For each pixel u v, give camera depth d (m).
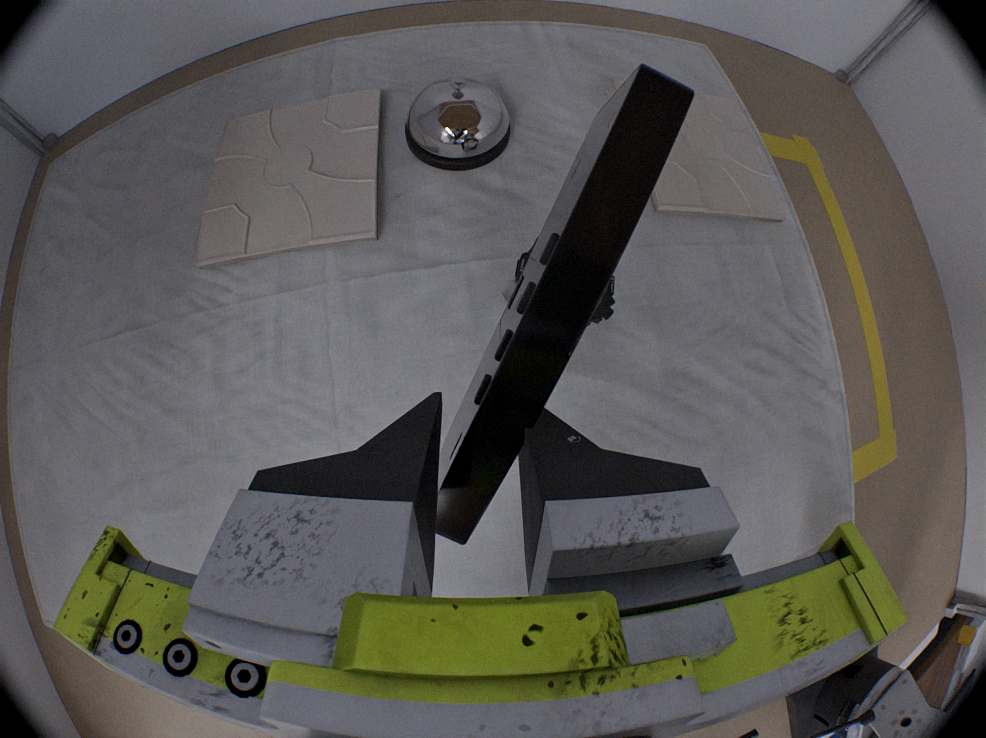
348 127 0.280
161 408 0.248
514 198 0.290
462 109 0.247
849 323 0.303
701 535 0.064
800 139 0.337
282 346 0.262
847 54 0.332
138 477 0.237
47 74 0.180
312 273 0.271
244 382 0.256
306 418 0.256
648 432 0.270
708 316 0.288
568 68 0.319
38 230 0.258
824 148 0.342
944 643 0.459
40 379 0.237
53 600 0.202
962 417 0.309
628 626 0.051
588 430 0.268
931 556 0.274
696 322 0.286
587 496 0.076
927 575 0.269
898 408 0.296
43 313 0.246
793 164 0.328
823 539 0.267
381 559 0.060
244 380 0.257
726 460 0.272
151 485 0.238
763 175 0.305
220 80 0.296
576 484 0.078
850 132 0.359
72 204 0.266
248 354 0.260
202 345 0.258
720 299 0.291
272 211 0.267
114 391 0.245
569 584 0.067
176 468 0.242
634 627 0.051
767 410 0.280
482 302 0.276
